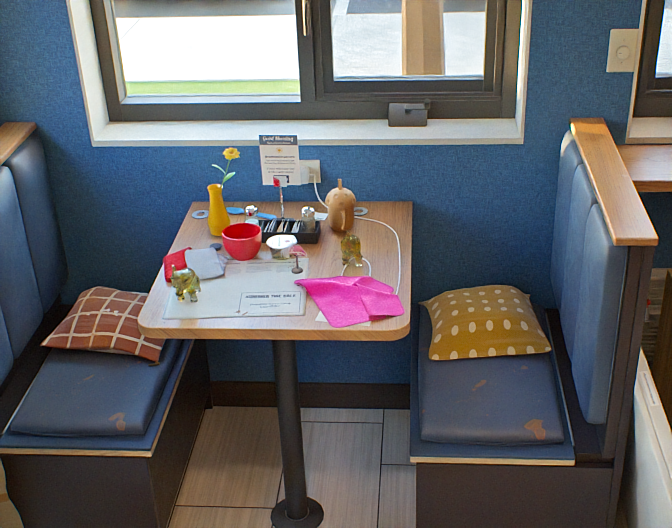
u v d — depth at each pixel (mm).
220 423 3075
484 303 2621
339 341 2998
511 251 2794
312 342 3007
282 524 2661
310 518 2674
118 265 2918
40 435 2415
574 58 2497
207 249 2460
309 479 2830
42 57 2603
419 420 2403
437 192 2717
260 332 2180
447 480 2334
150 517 2470
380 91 2747
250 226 2488
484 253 2804
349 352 3016
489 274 2838
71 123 2694
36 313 2638
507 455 2287
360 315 2208
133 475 2402
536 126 2598
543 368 2515
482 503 2363
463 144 2643
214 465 2899
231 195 2770
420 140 2643
